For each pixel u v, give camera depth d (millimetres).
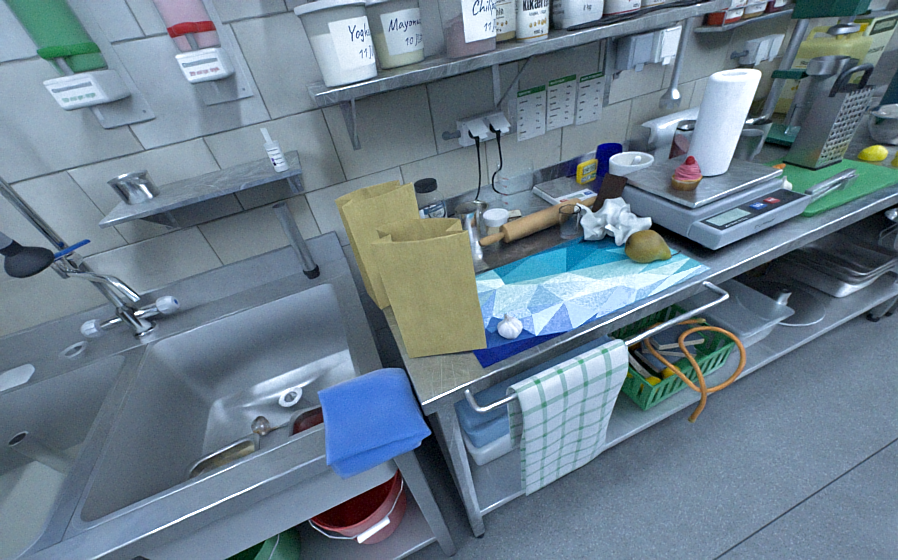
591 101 1191
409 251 558
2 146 736
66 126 755
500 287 845
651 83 1246
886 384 1405
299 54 836
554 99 1137
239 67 802
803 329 1412
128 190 756
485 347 697
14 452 956
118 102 759
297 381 1120
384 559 1045
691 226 837
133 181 729
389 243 555
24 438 826
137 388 824
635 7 943
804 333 1397
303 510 771
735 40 1280
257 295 1035
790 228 851
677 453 1329
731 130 828
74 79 622
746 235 821
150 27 722
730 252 817
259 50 805
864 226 1874
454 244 547
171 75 773
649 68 1210
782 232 844
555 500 1271
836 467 1213
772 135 1239
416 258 565
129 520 567
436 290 605
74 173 801
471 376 658
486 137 1003
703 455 1309
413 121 1015
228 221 977
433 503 899
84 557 534
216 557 745
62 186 806
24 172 769
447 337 680
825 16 1039
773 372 1521
